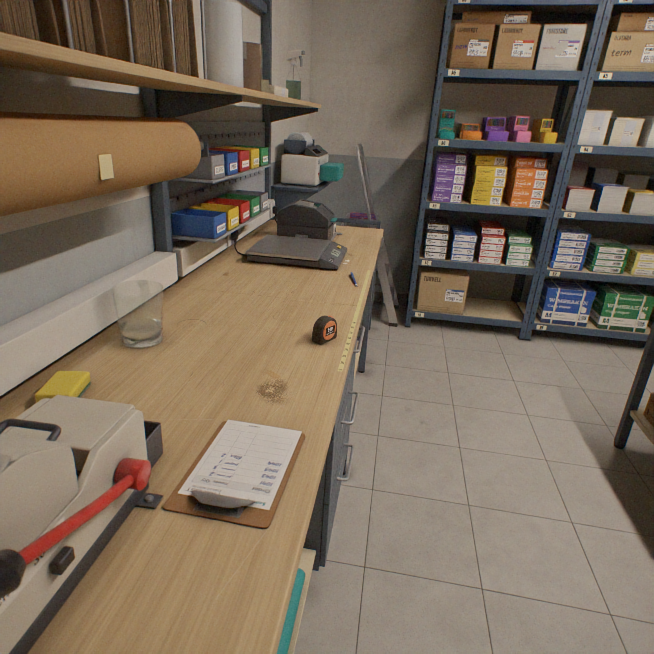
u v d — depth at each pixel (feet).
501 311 12.715
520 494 7.066
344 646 4.921
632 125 10.541
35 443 1.837
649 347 7.546
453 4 9.945
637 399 7.873
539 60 10.147
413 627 5.140
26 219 3.540
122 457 2.274
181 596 2.028
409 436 8.206
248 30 7.614
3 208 2.385
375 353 11.085
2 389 3.149
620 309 11.704
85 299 3.906
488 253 11.707
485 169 11.048
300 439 3.017
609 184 11.130
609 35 9.868
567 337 12.536
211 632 1.897
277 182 10.269
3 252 3.371
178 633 1.889
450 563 5.896
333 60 12.126
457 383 9.989
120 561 2.169
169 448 2.893
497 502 6.888
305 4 11.051
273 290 5.618
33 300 3.689
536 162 11.142
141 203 5.031
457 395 9.543
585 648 5.069
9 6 2.010
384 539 6.168
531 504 6.894
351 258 7.112
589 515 6.774
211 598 2.025
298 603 4.439
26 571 1.731
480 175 11.109
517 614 5.351
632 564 6.069
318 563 5.255
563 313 11.952
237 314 4.884
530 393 9.774
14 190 2.367
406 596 5.459
